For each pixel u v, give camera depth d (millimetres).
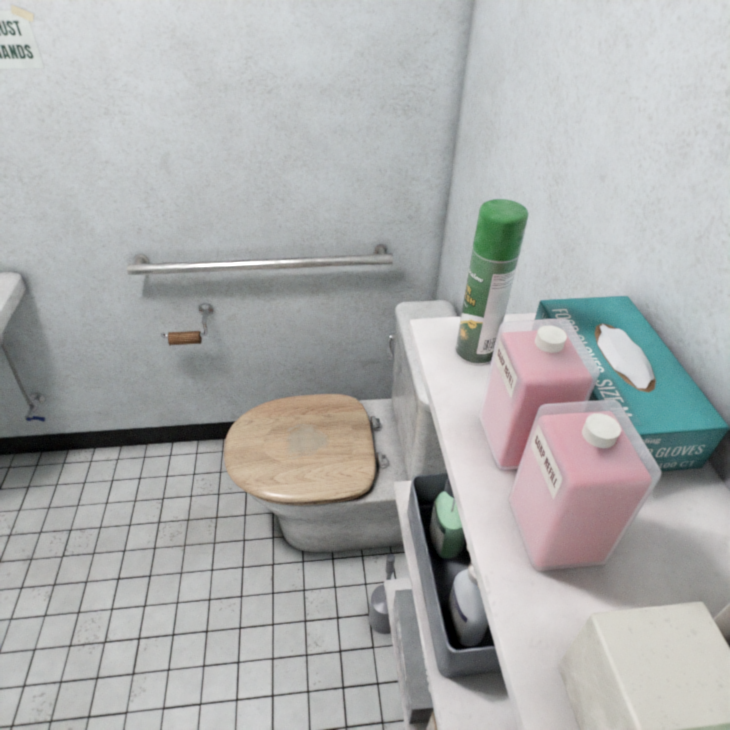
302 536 1884
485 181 1370
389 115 1534
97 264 1736
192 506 2096
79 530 2014
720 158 608
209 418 2248
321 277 1860
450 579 957
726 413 622
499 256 649
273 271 1824
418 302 1684
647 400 624
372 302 1952
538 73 1041
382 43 1414
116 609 1813
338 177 1636
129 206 1624
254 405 2227
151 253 1732
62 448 2264
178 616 1799
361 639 1759
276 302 1907
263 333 1990
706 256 638
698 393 634
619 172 800
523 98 1115
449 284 1765
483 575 544
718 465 640
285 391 2194
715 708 374
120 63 1379
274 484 1626
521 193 1154
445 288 1818
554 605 524
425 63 1456
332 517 1728
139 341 1952
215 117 1487
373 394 2260
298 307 1931
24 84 1386
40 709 1599
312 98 1482
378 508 1689
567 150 948
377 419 1834
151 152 1529
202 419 2247
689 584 542
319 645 1743
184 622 1785
